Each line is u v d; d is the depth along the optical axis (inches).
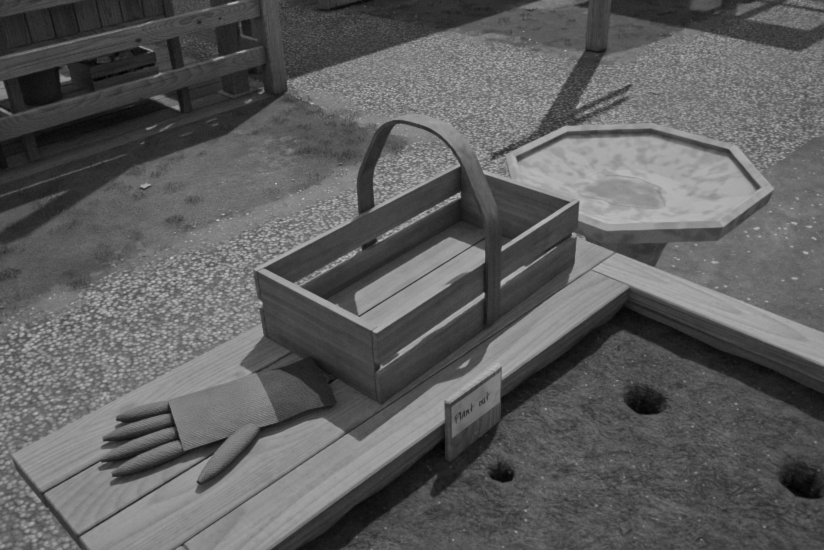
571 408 38.05
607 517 32.55
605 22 174.10
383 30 198.44
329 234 41.32
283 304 37.98
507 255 39.62
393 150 134.72
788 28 186.74
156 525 30.45
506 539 31.76
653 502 33.14
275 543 29.56
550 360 41.07
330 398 35.47
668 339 42.47
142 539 29.91
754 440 35.82
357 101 155.54
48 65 128.40
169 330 92.44
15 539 67.39
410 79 165.61
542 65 170.18
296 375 36.50
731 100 148.43
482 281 38.68
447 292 36.72
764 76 159.01
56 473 32.97
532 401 38.43
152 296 98.75
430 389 36.59
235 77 159.21
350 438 34.07
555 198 43.96
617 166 67.82
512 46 182.62
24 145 135.07
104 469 33.07
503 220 47.26
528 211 45.66
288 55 183.39
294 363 37.59
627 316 44.25
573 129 70.23
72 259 107.46
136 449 33.31
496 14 207.82
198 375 38.10
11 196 124.99
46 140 144.16
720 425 36.73
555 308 41.72
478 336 39.90
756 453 35.01
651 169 67.11
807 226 107.42
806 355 37.66
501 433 36.74
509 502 33.36
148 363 87.29
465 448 36.02
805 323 88.99
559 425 37.15
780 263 99.79
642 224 54.89
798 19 192.87
